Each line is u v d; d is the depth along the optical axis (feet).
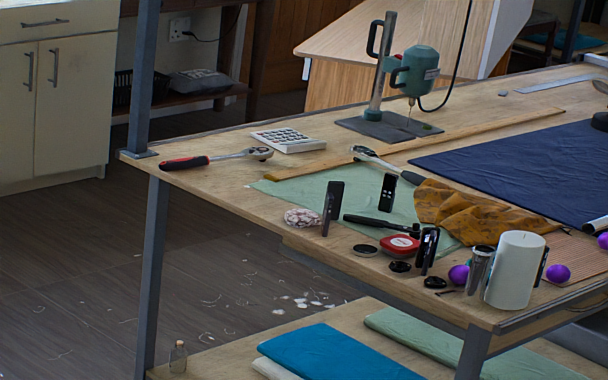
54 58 13.031
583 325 10.673
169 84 15.594
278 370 9.245
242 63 17.480
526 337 7.153
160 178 8.151
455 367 9.668
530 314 6.592
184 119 16.798
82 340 10.748
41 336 10.739
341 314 10.502
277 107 17.688
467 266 6.853
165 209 8.607
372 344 10.037
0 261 12.087
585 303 7.491
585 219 7.948
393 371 9.060
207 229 13.329
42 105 13.232
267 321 11.434
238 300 11.789
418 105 9.676
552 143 9.399
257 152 8.377
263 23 15.990
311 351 9.266
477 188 8.321
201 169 8.227
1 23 12.340
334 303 11.917
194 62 16.821
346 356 9.210
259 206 7.705
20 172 13.474
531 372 9.498
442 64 12.716
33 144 13.412
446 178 8.497
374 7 15.536
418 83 8.975
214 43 16.901
